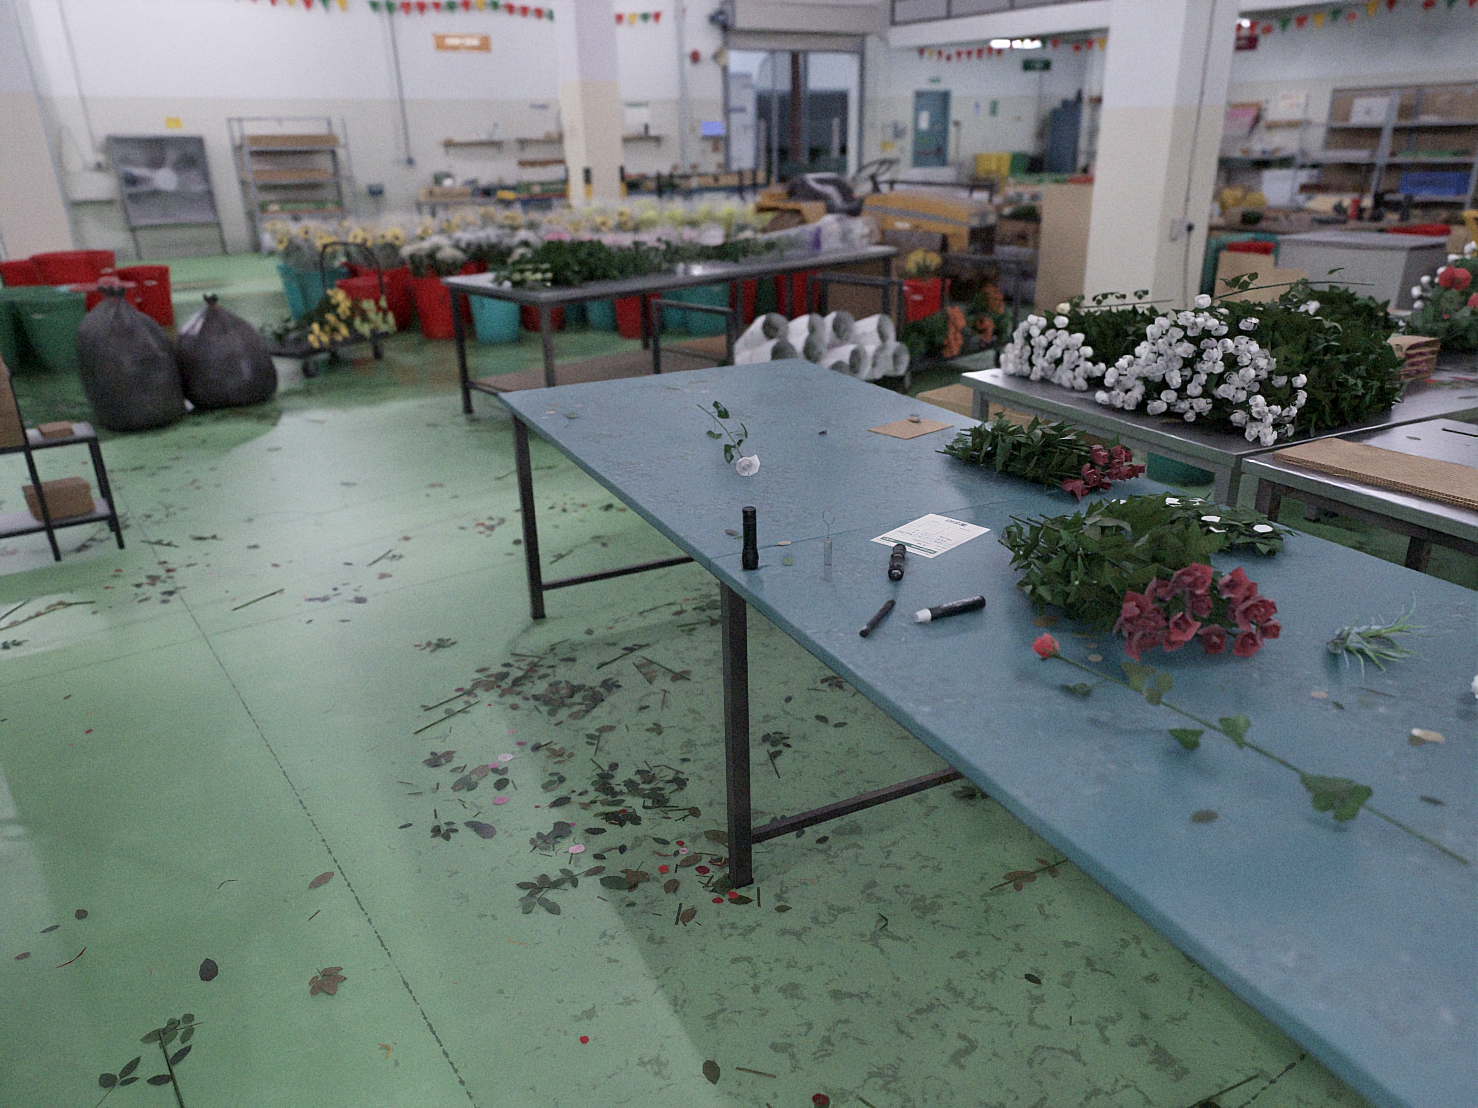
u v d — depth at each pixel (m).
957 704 1.571
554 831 2.609
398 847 2.572
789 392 3.434
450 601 3.911
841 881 2.421
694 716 3.110
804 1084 1.916
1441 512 2.221
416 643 3.595
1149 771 1.402
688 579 4.056
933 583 1.986
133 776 2.888
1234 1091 1.892
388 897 2.406
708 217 10.607
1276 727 1.498
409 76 16.057
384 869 2.497
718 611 3.782
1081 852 1.258
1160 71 6.527
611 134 12.544
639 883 2.429
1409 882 1.196
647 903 2.366
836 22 19.442
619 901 2.374
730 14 18.309
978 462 2.621
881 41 20.640
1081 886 2.392
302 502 5.000
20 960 2.259
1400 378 3.275
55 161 13.898
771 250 6.960
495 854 2.538
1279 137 17.850
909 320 8.004
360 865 2.513
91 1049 2.036
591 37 12.091
